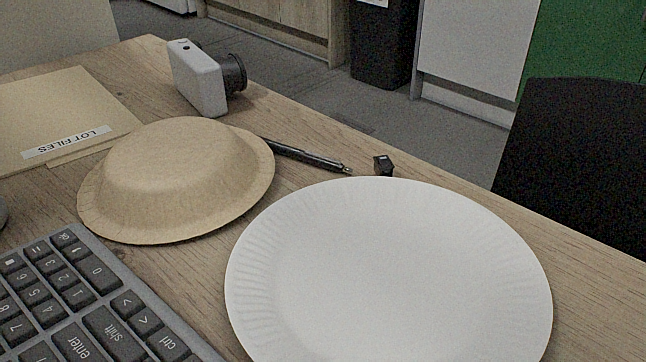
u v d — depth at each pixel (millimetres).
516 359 295
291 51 2684
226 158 432
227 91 581
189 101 598
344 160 497
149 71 684
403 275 369
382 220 420
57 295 341
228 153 436
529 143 524
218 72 542
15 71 689
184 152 442
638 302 347
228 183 427
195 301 354
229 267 358
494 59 1818
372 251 390
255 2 2673
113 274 350
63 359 300
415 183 437
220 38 2863
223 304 351
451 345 320
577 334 326
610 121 471
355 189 436
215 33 2931
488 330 325
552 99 494
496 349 306
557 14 1596
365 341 323
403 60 2214
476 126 1995
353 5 2167
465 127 1991
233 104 600
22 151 514
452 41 1909
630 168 475
